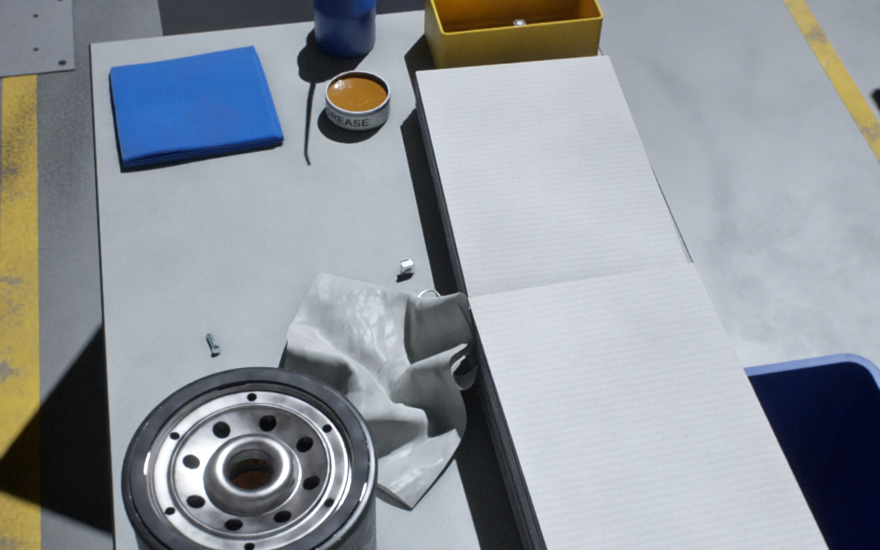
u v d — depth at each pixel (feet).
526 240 4.425
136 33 9.900
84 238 8.536
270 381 3.415
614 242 4.432
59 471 7.387
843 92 9.713
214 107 5.004
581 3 5.353
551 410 3.852
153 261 4.546
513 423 3.818
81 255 8.440
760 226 8.798
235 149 4.905
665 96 9.624
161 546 3.101
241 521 3.196
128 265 4.530
